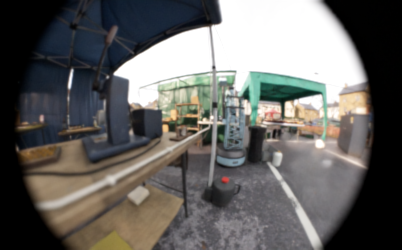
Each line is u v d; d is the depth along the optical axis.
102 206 0.063
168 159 0.251
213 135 0.729
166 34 0.821
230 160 1.345
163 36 0.868
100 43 0.750
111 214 0.279
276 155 1.166
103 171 0.124
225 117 1.523
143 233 0.240
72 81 0.700
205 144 2.748
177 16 0.642
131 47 1.060
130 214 0.339
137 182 0.141
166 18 0.656
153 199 0.527
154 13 0.561
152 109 0.407
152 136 0.415
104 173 0.120
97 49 0.804
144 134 0.378
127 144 0.243
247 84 2.415
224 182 0.712
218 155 1.499
